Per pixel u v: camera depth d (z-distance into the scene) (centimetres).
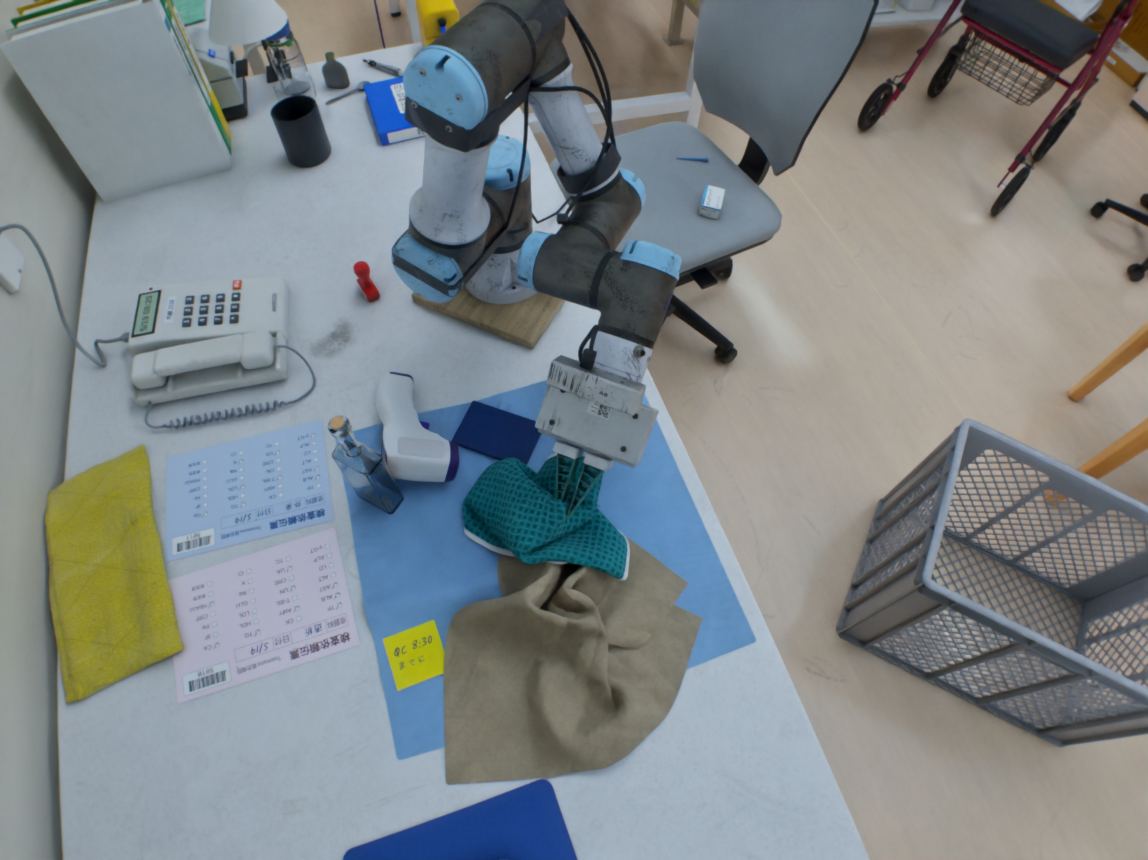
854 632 138.1
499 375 86.3
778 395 172.3
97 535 73.3
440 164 59.2
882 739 130.2
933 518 115.3
